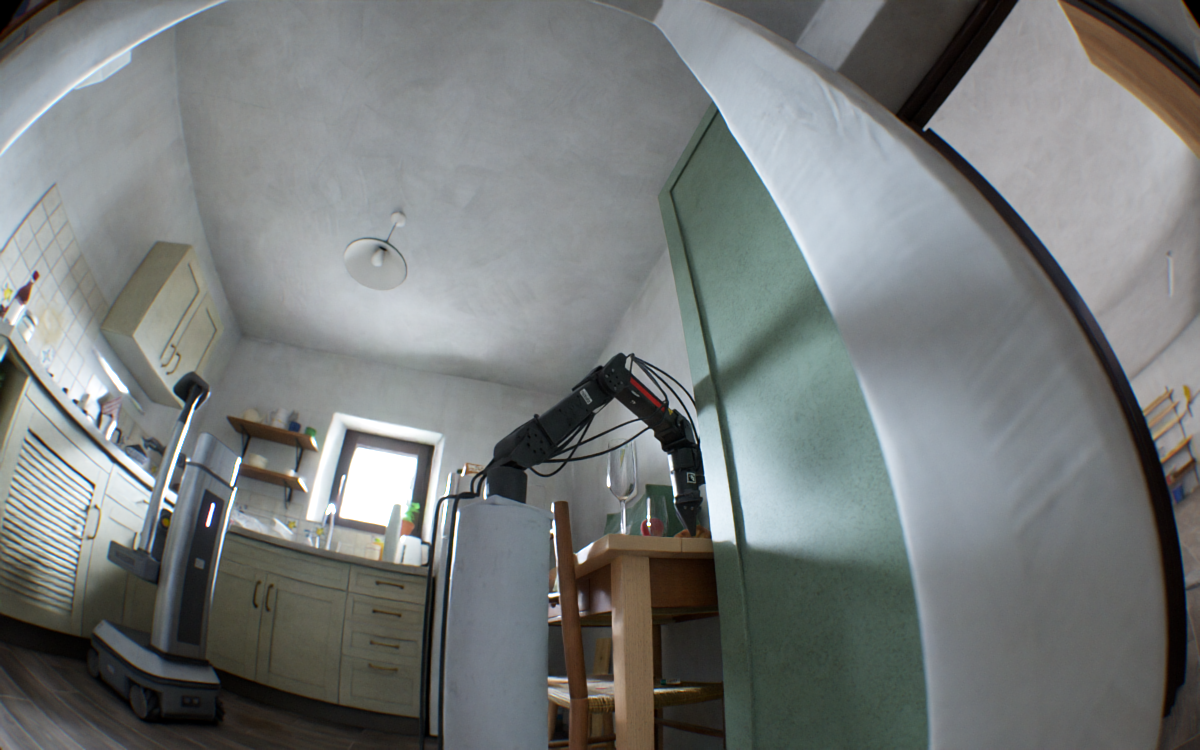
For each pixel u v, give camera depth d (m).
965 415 0.182
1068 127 1.117
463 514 0.547
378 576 1.859
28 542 0.342
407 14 1.152
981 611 0.142
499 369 3.225
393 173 1.812
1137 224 1.369
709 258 0.975
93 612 0.610
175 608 0.781
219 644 1.293
